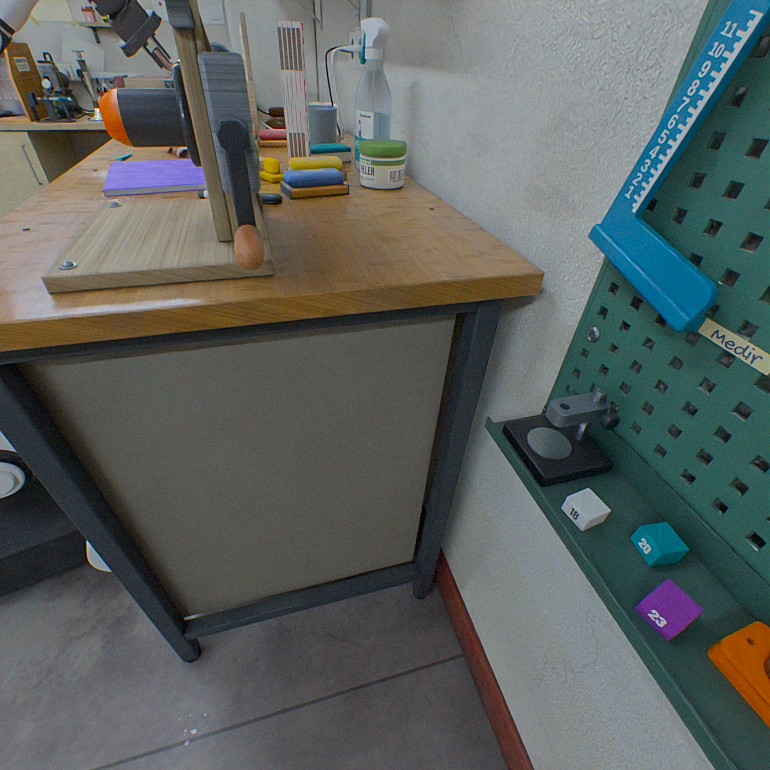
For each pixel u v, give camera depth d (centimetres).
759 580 29.5
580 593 53.4
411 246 52.0
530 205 51.8
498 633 79.6
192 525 69.2
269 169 75.1
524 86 49.6
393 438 68.8
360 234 54.9
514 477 65.2
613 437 40.8
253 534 75.4
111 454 55.4
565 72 43.1
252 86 105.1
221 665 93.5
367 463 71.1
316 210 62.8
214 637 97.9
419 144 82.3
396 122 92.9
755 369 28.0
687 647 28.7
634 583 32.2
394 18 85.4
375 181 72.8
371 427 65.6
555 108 45.2
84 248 43.7
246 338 49.7
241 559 79.6
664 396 35.0
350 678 92.3
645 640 27.9
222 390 53.6
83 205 61.5
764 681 25.7
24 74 221.9
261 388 55.1
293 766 80.7
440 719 87.1
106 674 91.6
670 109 28.9
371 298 43.2
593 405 38.5
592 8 38.8
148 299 39.0
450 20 64.0
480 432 74.5
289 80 74.9
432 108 74.4
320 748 82.9
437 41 69.0
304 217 60.0
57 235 51.4
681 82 30.0
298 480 69.1
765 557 29.2
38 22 239.1
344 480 72.4
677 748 41.9
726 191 28.3
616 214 34.3
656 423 36.2
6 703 87.0
